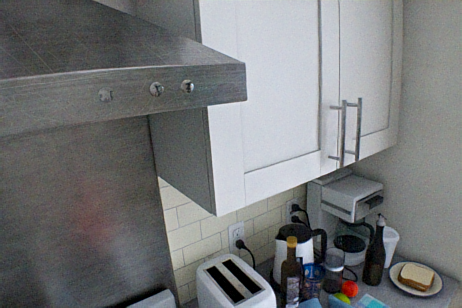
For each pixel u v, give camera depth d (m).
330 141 0.680
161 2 0.520
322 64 0.608
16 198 0.573
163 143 0.671
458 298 0.868
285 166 0.599
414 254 1.003
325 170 0.691
